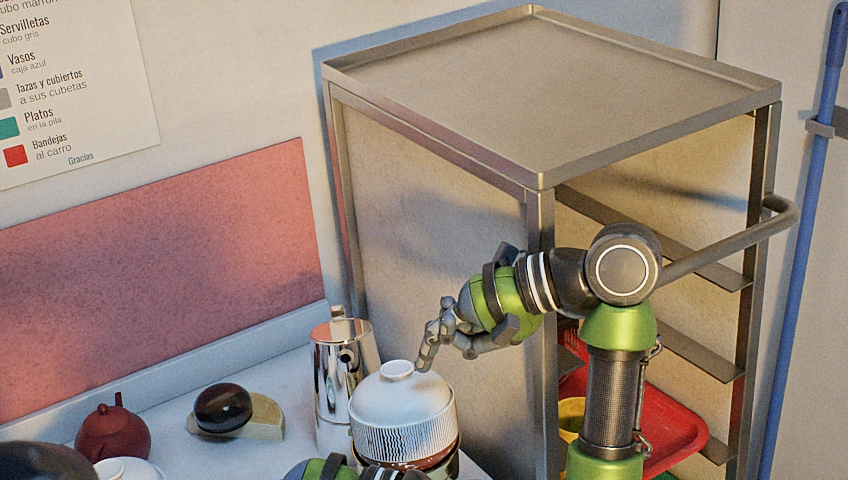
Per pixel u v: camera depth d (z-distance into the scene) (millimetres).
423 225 1320
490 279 1020
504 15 1524
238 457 1396
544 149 1129
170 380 1507
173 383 1512
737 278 1319
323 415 1343
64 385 1429
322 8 1430
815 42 1687
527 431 1266
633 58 1354
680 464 1576
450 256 1286
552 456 1223
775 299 1956
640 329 990
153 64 1330
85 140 1317
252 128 1442
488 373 1303
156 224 1412
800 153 1789
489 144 1152
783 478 2103
